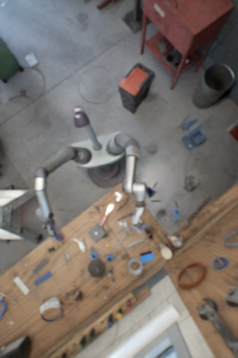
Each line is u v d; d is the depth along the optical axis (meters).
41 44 2.779
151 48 2.481
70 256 1.499
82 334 1.147
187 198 1.531
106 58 2.717
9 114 2.646
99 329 1.148
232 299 0.661
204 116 2.559
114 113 2.602
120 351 0.814
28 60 2.748
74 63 2.722
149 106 2.601
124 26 2.778
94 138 1.424
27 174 2.523
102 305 1.444
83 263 1.489
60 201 2.462
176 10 1.773
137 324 0.992
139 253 1.487
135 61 2.698
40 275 1.486
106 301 1.447
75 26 2.802
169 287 1.097
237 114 2.549
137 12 2.635
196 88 2.428
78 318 1.436
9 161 2.554
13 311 1.456
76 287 1.467
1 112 2.653
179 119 2.563
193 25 1.747
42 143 2.575
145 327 0.829
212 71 2.284
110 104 2.621
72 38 2.777
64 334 1.424
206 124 1.609
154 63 2.685
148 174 1.566
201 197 1.529
